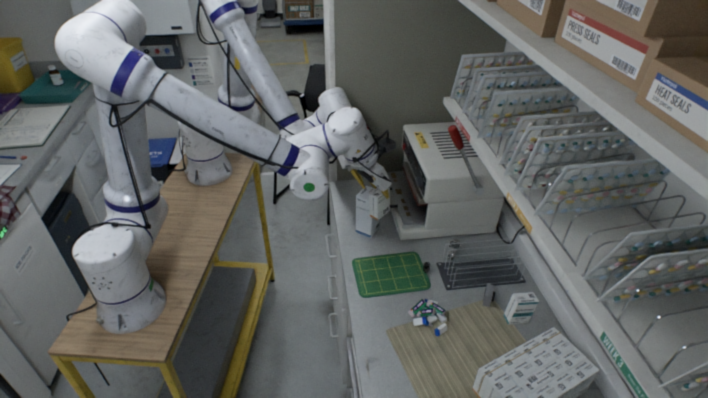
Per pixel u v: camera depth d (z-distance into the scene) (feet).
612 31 2.497
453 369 3.943
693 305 2.569
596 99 2.350
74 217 8.122
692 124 1.956
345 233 5.383
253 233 9.847
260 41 20.071
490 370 3.584
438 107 5.763
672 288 2.489
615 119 2.220
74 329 4.383
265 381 7.072
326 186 3.667
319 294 8.483
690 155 1.879
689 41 2.206
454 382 3.846
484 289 4.694
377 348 4.125
